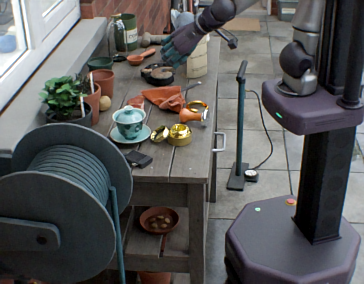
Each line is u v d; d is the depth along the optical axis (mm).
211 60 2054
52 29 1837
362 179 2816
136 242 1591
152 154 1468
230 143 3186
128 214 1710
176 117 1652
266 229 2103
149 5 3566
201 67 1907
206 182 1372
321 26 1692
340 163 1851
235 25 5089
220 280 2216
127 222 1675
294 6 5117
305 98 1675
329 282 1894
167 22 4560
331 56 1673
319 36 1623
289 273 1886
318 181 1899
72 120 1396
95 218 1047
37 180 1014
